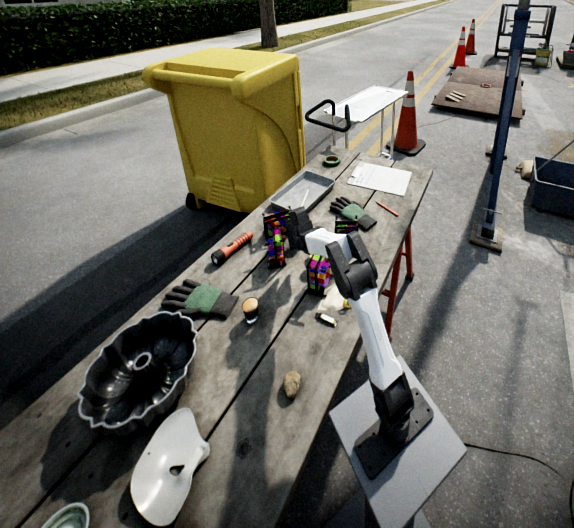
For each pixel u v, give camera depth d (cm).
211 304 104.5
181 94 224.9
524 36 246.2
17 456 72.4
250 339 96.5
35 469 70.5
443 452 72.5
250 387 85.1
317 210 151.0
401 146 360.5
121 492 67.5
